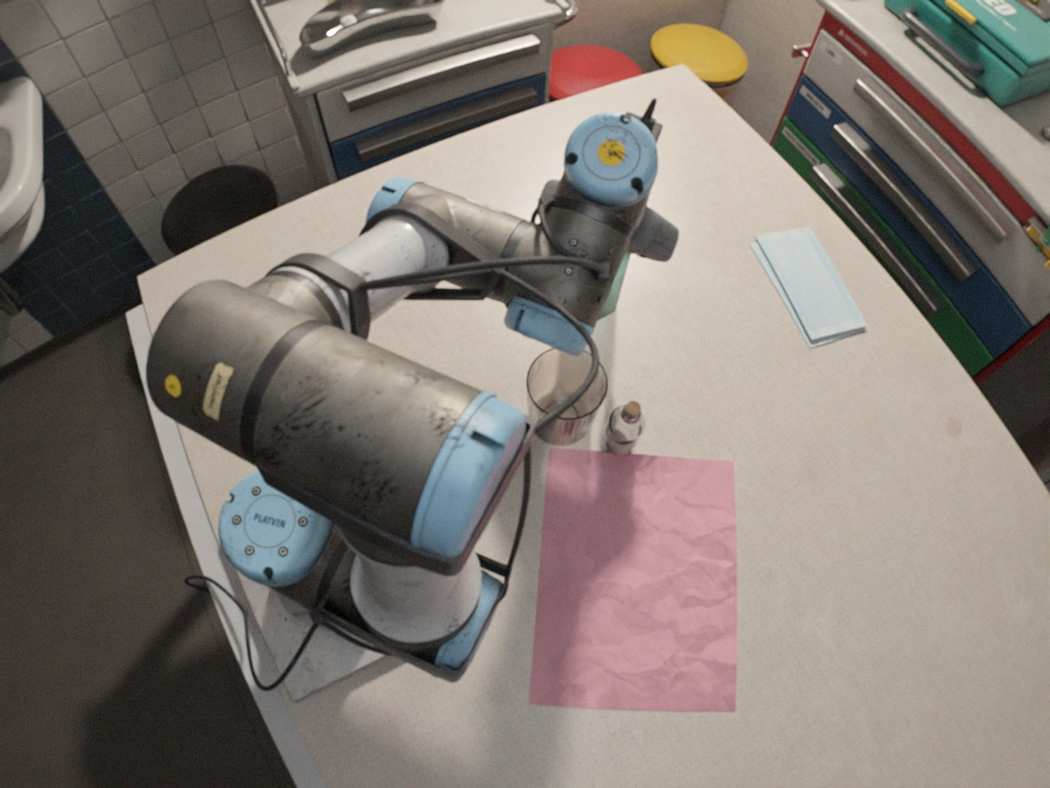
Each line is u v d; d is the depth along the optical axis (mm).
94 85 1095
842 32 930
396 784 563
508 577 471
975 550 679
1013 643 629
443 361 760
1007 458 733
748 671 621
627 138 392
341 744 576
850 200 1088
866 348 793
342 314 322
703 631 638
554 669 618
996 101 822
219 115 1347
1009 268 842
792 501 702
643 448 723
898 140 939
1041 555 676
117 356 1653
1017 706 596
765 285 827
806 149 1153
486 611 443
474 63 978
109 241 1454
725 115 972
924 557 675
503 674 615
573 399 330
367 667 611
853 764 576
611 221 416
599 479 705
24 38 934
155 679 1300
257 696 593
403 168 890
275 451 255
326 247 826
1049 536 687
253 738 1265
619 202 406
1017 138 797
